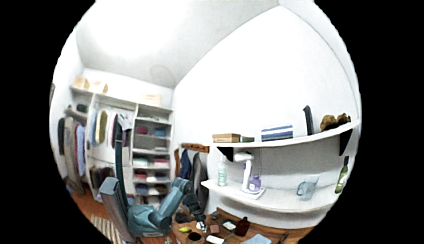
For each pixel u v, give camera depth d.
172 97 2.461
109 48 0.852
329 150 0.166
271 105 0.538
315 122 0.283
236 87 0.813
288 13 0.295
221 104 0.933
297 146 0.353
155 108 1.909
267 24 0.539
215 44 1.192
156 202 1.356
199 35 1.045
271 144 0.331
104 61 1.070
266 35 0.568
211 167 0.869
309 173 0.236
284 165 0.386
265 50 0.590
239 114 0.744
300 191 0.221
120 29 0.631
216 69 1.104
